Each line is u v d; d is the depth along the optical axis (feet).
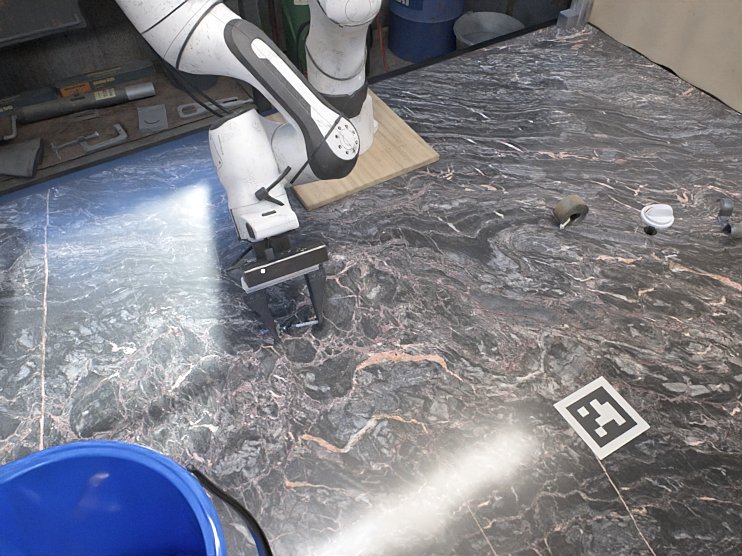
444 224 3.668
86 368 2.980
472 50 5.027
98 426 2.780
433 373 2.986
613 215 3.738
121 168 3.972
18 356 3.020
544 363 3.031
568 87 4.664
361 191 3.854
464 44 8.328
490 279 3.387
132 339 3.095
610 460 2.703
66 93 7.565
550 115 4.420
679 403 2.894
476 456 2.708
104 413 2.823
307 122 2.712
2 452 2.693
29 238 3.550
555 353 3.071
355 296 3.296
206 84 7.661
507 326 3.177
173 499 1.895
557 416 2.841
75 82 7.562
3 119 7.269
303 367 2.999
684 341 3.129
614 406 2.878
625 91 4.638
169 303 3.249
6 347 3.054
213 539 1.625
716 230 3.663
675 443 2.760
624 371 3.006
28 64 7.736
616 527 2.513
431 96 4.561
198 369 2.984
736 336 3.153
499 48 5.034
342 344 3.091
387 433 2.775
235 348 3.067
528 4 8.644
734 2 4.198
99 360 3.011
